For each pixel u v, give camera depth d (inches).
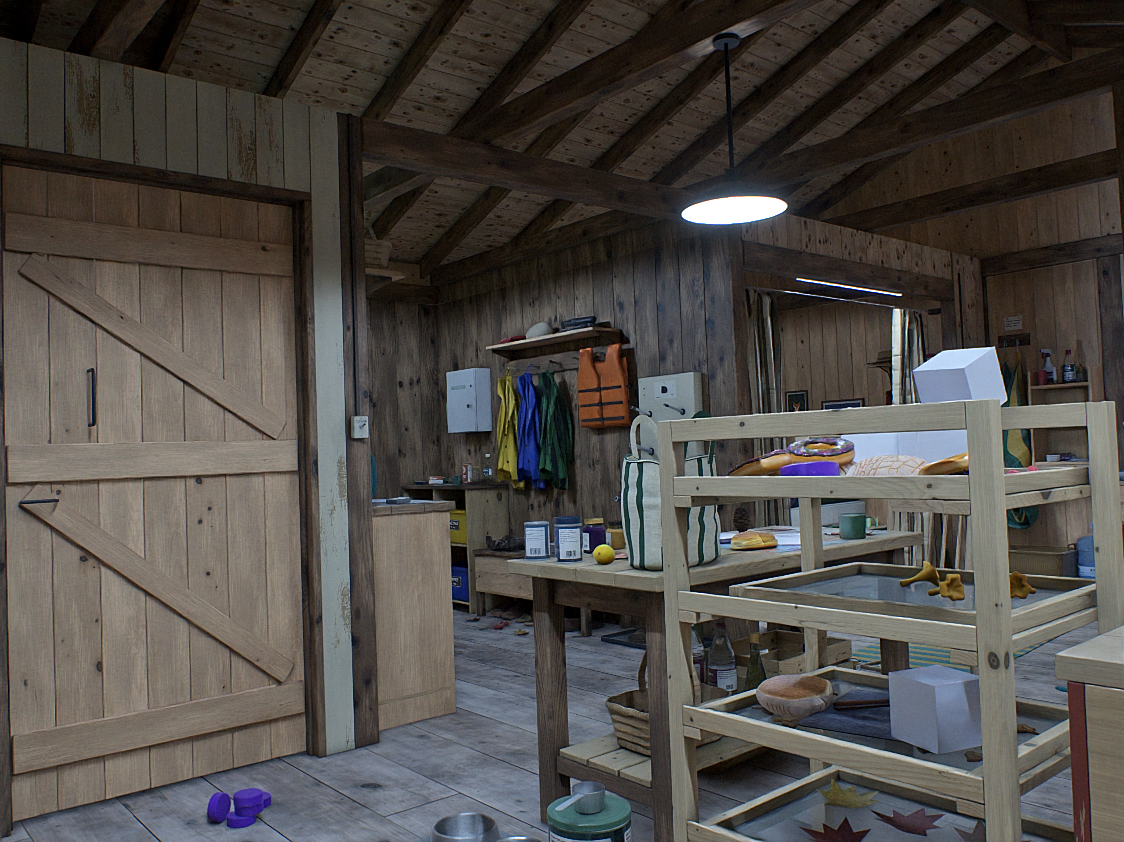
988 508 42.58
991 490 42.47
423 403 286.02
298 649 135.97
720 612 54.85
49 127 115.15
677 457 58.13
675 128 255.43
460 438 280.45
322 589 135.52
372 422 274.11
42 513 114.66
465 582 254.96
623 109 240.92
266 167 133.32
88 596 118.17
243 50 188.05
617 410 222.15
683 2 203.00
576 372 239.39
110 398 121.16
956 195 216.25
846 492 48.32
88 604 118.12
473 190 258.98
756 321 213.77
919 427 45.18
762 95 245.75
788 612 51.13
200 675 126.69
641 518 94.37
